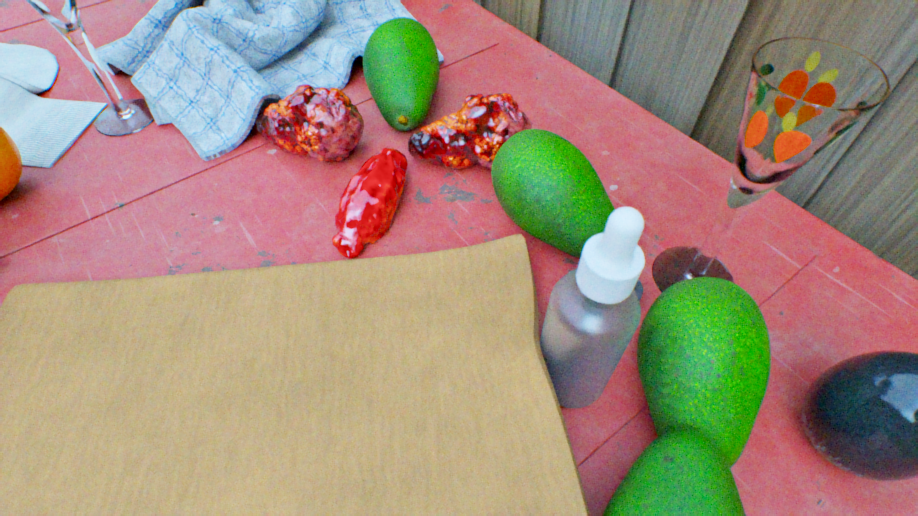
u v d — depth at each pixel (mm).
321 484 227
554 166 276
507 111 326
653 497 183
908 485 230
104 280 296
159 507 223
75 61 444
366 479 227
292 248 316
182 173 355
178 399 253
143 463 234
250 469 232
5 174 319
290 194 344
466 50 447
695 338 216
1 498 226
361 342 271
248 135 379
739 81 407
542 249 314
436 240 319
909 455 195
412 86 355
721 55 403
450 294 285
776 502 226
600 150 369
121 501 224
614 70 502
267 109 349
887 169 352
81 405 251
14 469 233
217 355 267
